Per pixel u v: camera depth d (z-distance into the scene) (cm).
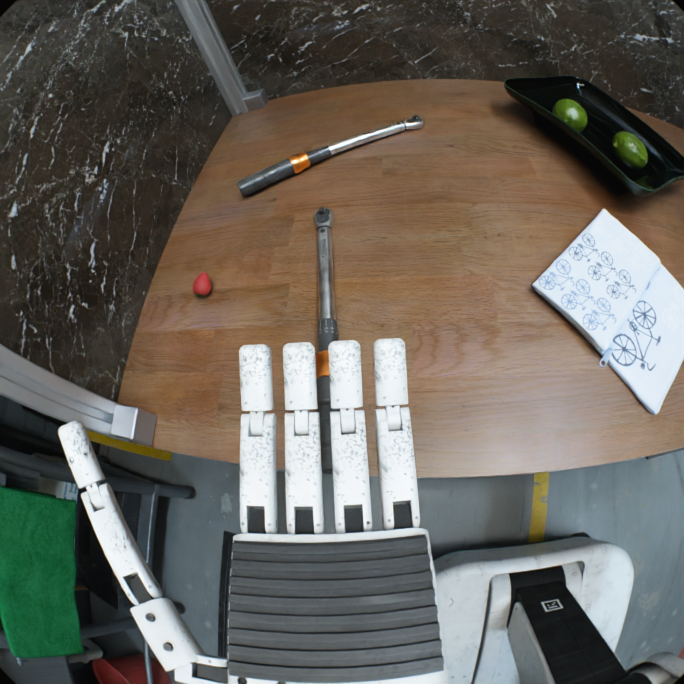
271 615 8.9
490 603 45.7
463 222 37.4
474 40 43.5
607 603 38.0
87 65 22.9
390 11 40.5
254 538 11.5
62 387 25.6
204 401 34.8
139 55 31.2
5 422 72.5
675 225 31.0
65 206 27.4
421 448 28.7
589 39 32.9
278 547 11.0
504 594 45.8
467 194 39.1
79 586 77.0
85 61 22.2
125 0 22.0
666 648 34.4
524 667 27.8
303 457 14.0
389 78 55.6
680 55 20.4
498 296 32.8
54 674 23.0
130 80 31.7
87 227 31.5
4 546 26.5
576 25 31.3
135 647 78.7
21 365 20.6
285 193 45.4
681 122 37.7
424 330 33.1
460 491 89.7
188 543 97.2
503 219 36.6
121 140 34.0
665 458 73.8
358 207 41.4
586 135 40.3
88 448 11.7
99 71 25.4
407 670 7.2
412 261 36.5
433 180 41.1
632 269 29.0
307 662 7.7
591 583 41.7
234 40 46.5
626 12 20.6
